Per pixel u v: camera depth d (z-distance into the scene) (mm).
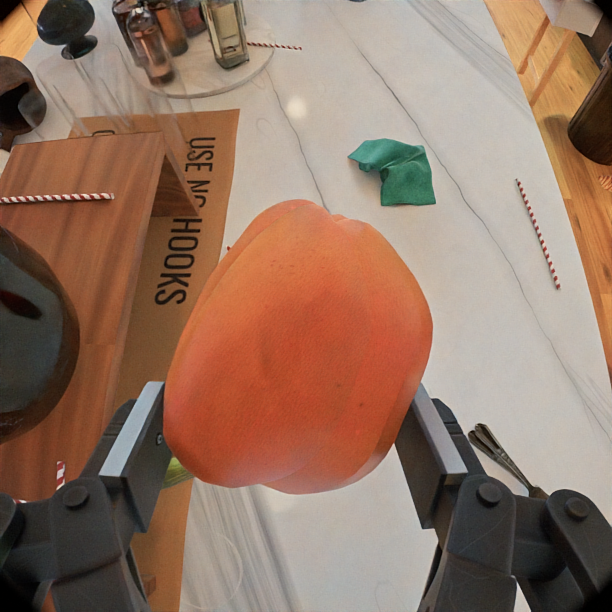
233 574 381
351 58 677
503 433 429
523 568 70
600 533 61
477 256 517
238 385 78
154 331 485
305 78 657
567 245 521
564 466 412
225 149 595
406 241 527
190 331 88
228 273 91
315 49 690
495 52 686
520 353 465
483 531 64
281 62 677
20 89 651
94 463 81
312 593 373
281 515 404
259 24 707
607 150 1807
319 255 82
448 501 77
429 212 545
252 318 78
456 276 506
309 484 91
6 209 378
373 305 83
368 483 414
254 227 103
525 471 412
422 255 519
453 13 739
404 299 86
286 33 712
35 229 366
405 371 86
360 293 82
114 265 347
